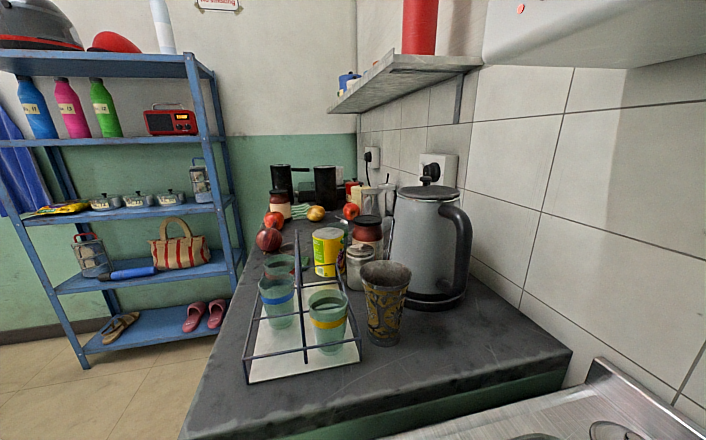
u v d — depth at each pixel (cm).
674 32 17.7
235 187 154.0
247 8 128.5
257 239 71.3
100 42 104.1
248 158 150.4
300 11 133.4
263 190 158.0
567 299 38.1
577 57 23.0
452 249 46.0
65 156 131.9
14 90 120.0
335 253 58.3
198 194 129.3
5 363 141.4
